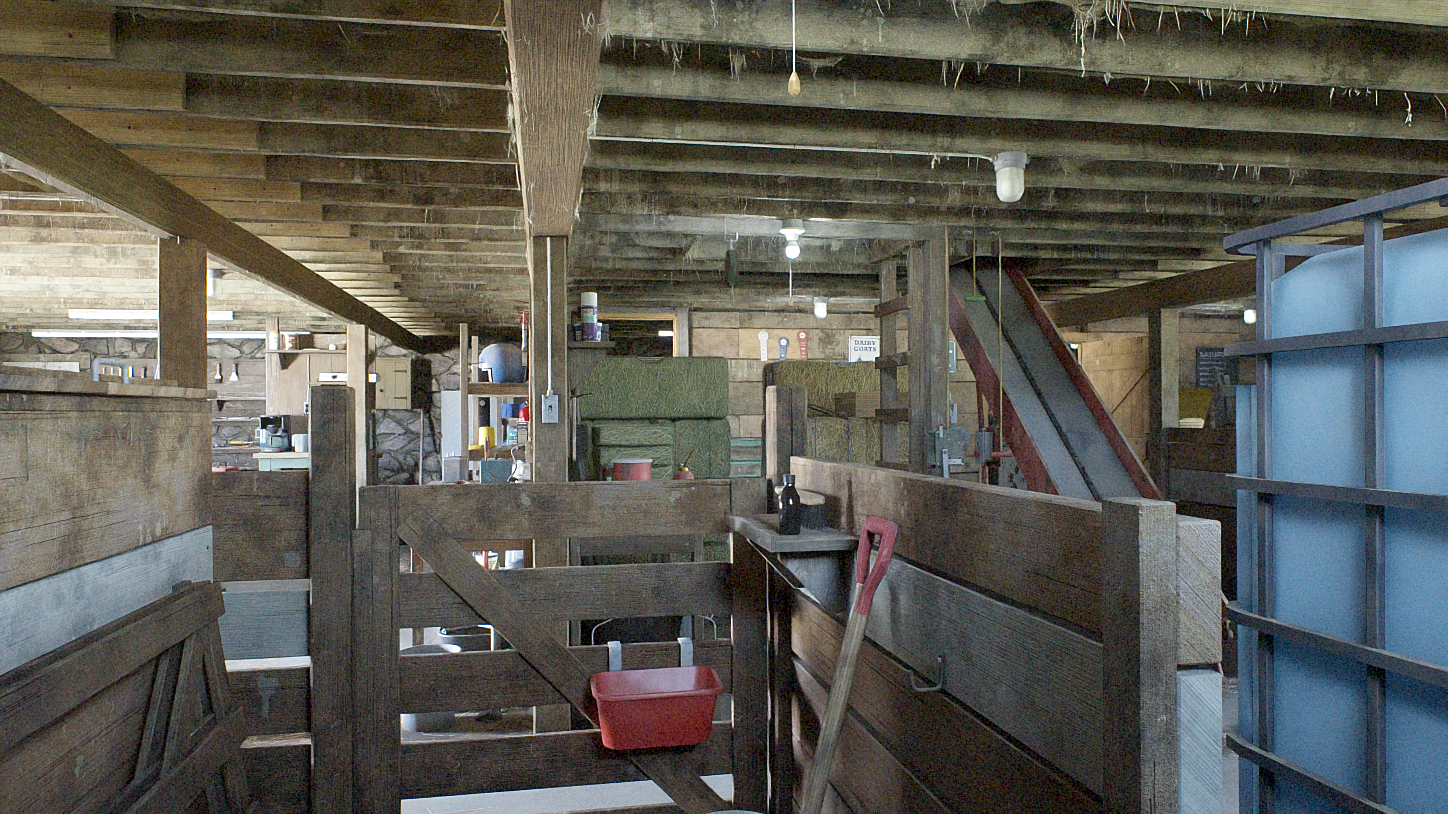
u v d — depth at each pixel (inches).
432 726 147.33
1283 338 46.03
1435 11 84.92
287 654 90.00
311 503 88.06
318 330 393.38
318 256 213.91
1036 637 48.14
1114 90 113.75
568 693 94.04
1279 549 47.63
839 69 107.24
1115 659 38.76
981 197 161.08
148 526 71.53
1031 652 48.64
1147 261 236.80
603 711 88.59
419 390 428.54
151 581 72.01
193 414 80.87
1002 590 51.69
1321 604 45.08
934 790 62.26
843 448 223.83
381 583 90.75
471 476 394.63
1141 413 318.71
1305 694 46.06
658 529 96.56
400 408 415.97
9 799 52.78
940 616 59.82
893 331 218.77
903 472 69.17
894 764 67.90
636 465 152.45
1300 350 46.23
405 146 128.57
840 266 238.48
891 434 218.67
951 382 340.69
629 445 180.62
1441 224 170.84
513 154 131.32
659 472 181.59
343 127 127.07
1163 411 250.29
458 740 93.06
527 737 94.13
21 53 91.13
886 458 218.45
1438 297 39.08
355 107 112.69
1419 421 39.97
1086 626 43.68
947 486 58.65
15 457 53.61
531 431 206.30
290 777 90.05
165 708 69.78
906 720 65.58
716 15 88.81
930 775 61.55
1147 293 254.40
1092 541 43.16
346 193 156.90
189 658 71.85
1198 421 256.96
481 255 222.09
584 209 164.23
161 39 94.35
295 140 125.89
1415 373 40.14
